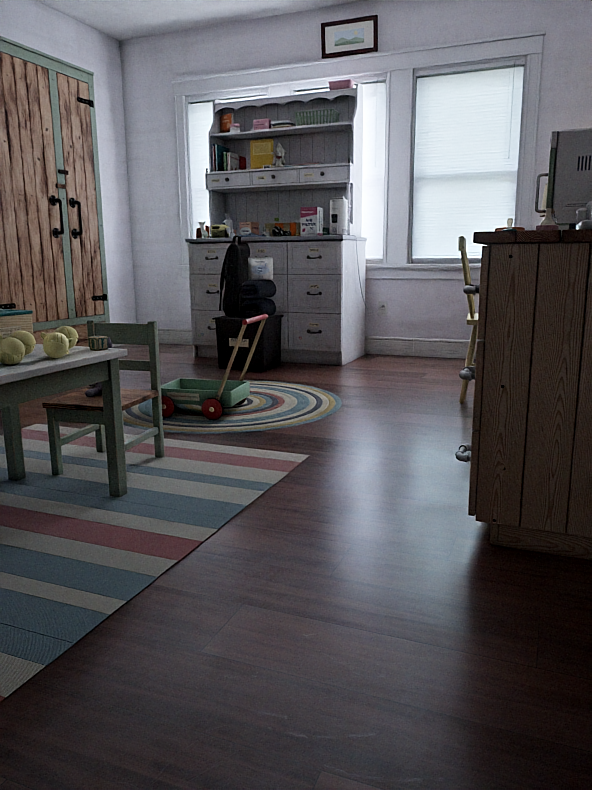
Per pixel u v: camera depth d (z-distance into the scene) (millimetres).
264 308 4289
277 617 1373
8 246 3744
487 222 4601
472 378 1751
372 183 4860
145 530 1810
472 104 4487
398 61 4582
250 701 1113
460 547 1695
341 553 1667
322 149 4813
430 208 4729
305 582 1519
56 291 4128
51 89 3964
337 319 4462
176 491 2112
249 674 1185
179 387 3360
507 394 1595
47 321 4083
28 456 2501
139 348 5513
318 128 4644
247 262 4459
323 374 4218
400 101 4632
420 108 4621
